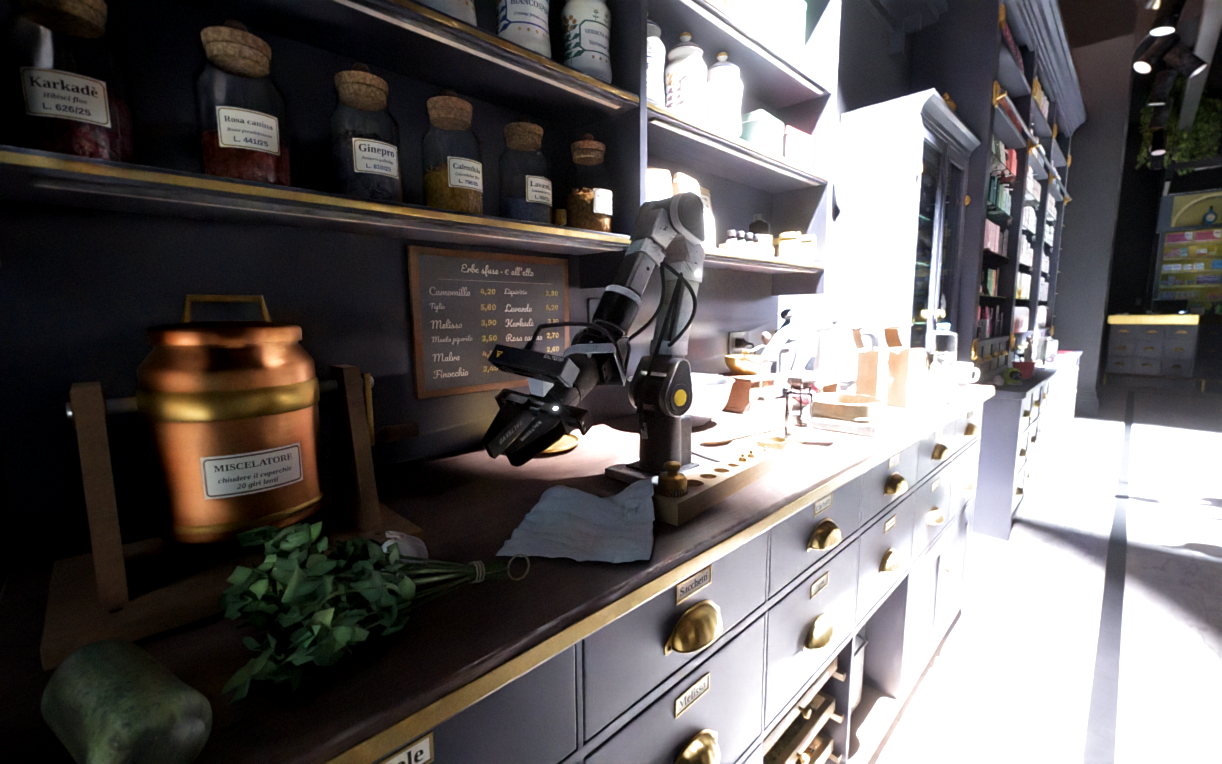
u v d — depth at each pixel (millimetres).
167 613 440
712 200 1585
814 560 934
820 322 2191
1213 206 8553
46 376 640
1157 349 7724
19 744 333
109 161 529
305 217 728
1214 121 7528
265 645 409
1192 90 6045
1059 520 2916
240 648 428
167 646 431
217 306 752
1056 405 3954
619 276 783
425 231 858
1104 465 3941
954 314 2643
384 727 359
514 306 1095
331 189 847
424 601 463
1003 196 3222
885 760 1366
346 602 448
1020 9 2853
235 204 611
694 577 665
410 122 928
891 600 1429
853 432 1159
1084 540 2661
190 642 436
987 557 2485
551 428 632
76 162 511
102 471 450
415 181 943
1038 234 4199
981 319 3153
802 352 2096
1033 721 1492
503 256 1067
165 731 293
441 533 650
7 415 620
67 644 399
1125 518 2938
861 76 2318
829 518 962
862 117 2134
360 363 899
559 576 542
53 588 474
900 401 1470
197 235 730
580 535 620
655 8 1196
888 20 2405
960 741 1424
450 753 432
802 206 1768
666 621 631
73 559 531
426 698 380
